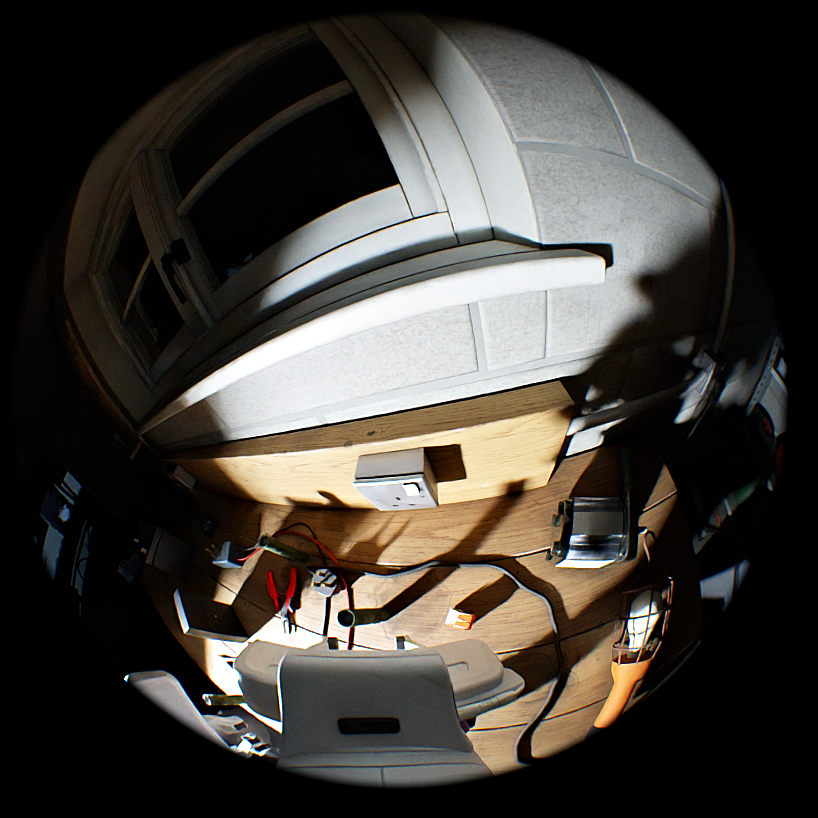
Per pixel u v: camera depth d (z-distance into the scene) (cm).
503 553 26.4
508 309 18.5
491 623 18.7
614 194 7.8
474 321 20.0
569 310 17.3
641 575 10.3
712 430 25.8
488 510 32.7
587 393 23.8
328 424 31.8
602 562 14.2
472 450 25.1
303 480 34.7
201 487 56.8
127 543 153.3
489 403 24.0
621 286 13.9
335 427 30.0
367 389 26.5
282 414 31.1
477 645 10.0
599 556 14.1
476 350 22.1
